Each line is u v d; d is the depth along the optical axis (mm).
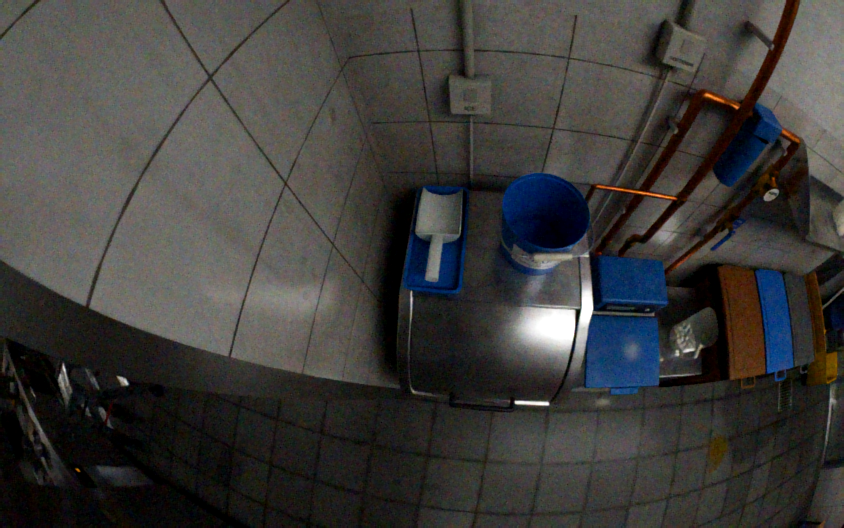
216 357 304
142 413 1691
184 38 197
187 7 183
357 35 513
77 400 1047
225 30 245
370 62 574
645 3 308
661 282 904
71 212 132
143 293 210
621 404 1349
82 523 414
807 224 334
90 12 86
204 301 290
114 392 1352
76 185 133
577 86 533
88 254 151
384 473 1408
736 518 702
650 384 862
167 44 181
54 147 105
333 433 1534
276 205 413
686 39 305
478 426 1453
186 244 261
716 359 861
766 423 944
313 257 534
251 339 373
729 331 810
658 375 868
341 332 677
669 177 680
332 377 636
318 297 562
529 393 812
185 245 260
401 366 835
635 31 370
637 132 588
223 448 1543
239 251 345
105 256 168
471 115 658
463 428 1460
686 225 845
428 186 886
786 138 315
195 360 271
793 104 260
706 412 1172
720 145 426
